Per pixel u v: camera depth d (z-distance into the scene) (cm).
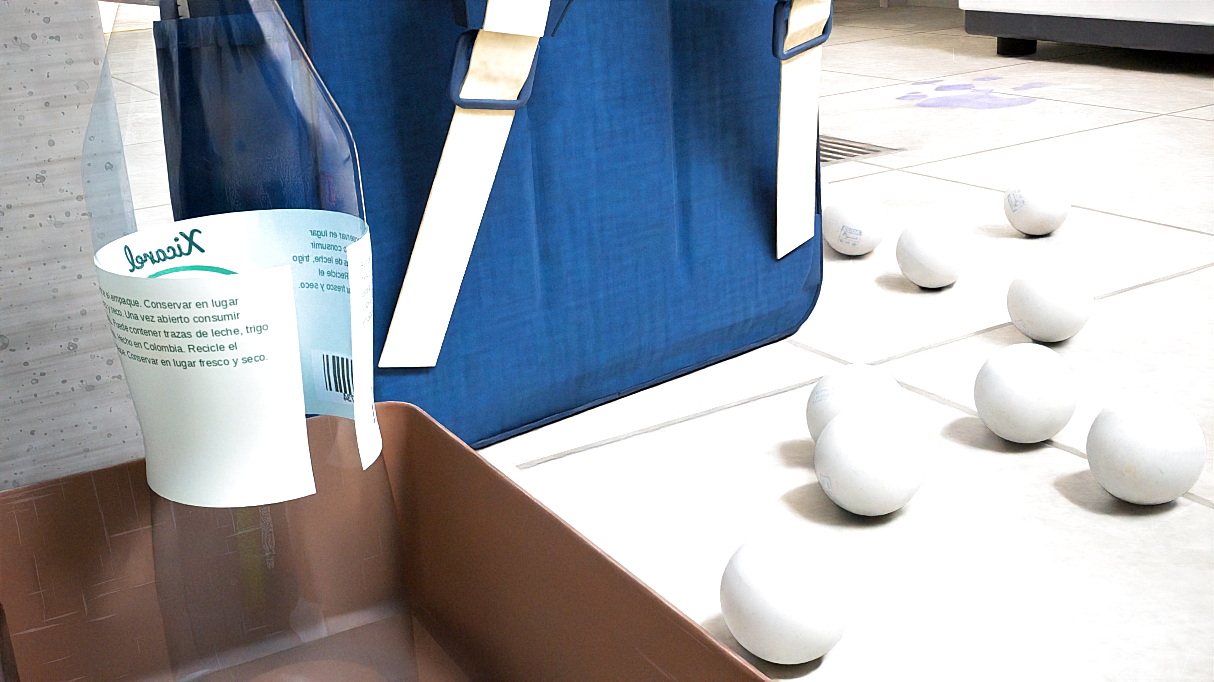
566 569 32.6
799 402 57.9
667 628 28.6
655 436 55.2
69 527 37.1
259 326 30.9
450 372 52.5
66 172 38.9
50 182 38.8
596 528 47.7
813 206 63.1
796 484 50.2
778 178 60.2
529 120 52.7
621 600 30.3
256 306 30.7
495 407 54.4
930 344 63.8
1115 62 143.8
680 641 28.2
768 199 62.1
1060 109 119.6
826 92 135.8
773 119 61.2
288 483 32.5
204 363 31.0
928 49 161.9
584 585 31.8
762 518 47.7
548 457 53.8
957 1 203.4
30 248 38.9
